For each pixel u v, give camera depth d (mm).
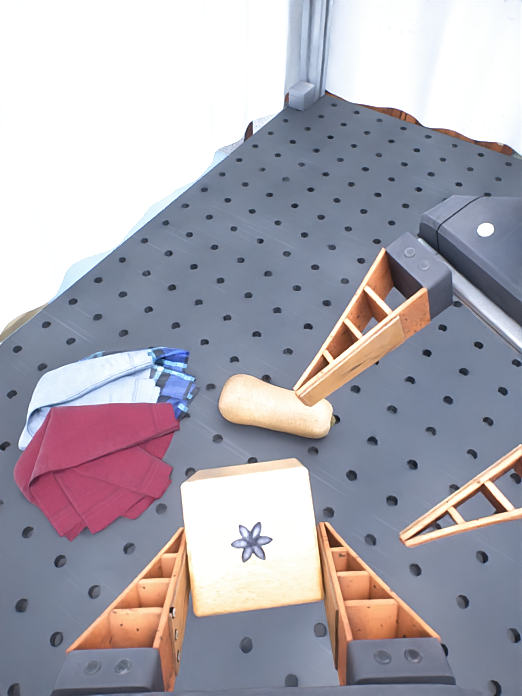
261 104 940
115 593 487
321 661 451
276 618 471
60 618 475
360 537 512
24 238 619
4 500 542
